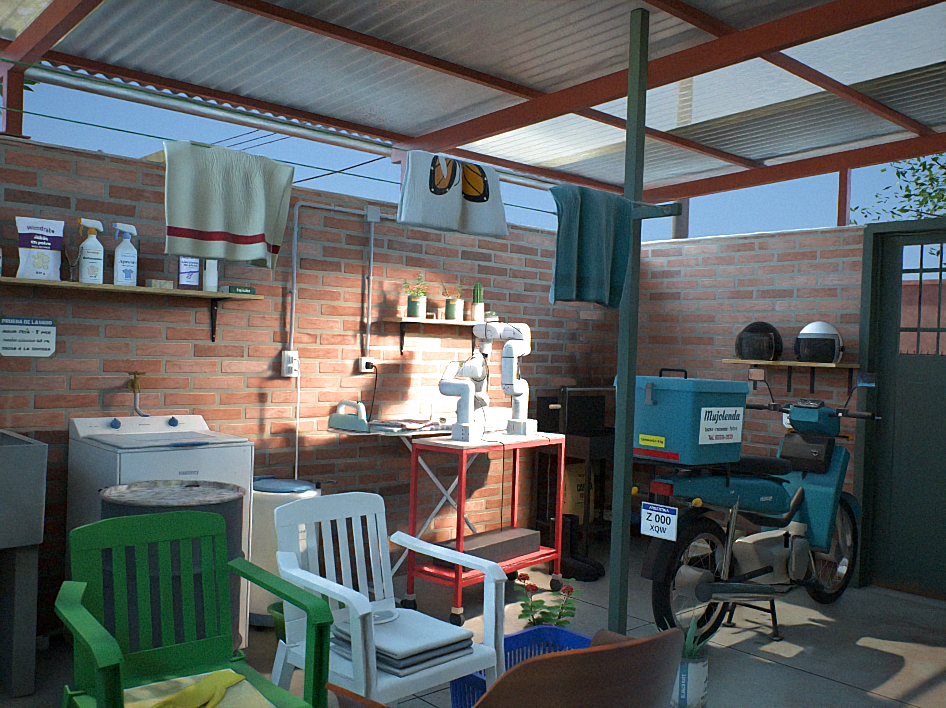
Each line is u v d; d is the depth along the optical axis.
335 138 4.649
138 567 2.206
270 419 4.139
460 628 2.400
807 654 3.685
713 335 5.476
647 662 1.424
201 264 3.877
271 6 3.079
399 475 4.674
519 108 4.074
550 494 5.494
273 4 3.084
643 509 3.492
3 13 5.751
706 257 5.519
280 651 2.406
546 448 5.243
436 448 3.952
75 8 2.800
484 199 2.360
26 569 2.981
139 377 3.649
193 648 2.251
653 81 3.508
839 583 4.498
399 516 4.683
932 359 4.614
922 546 4.644
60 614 1.925
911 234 4.673
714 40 3.302
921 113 4.396
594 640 1.906
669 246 5.733
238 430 4.027
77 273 3.521
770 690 3.274
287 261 4.170
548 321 5.432
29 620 2.992
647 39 3.132
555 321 5.476
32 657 3.003
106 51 3.590
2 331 3.339
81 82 3.767
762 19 3.237
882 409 4.802
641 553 5.423
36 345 3.423
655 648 1.428
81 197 3.524
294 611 2.459
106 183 3.589
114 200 3.613
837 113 4.406
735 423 3.435
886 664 3.597
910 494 4.690
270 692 2.094
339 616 2.560
